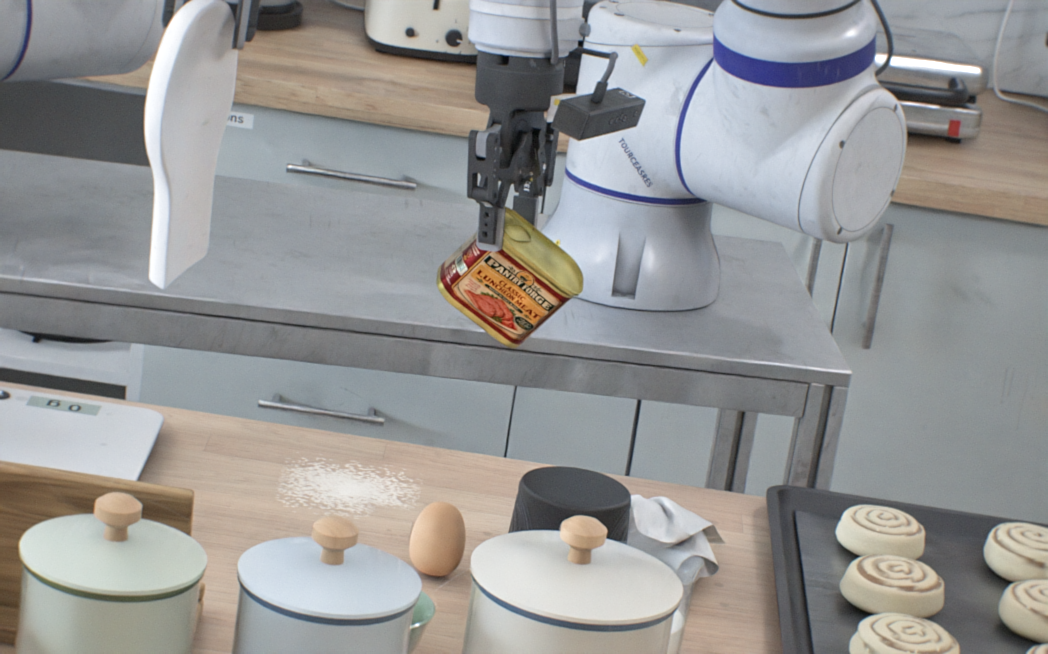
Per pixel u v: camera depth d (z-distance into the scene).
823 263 3.693
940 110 3.800
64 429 2.336
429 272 2.902
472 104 3.654
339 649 1.805
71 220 2.893
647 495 2.436
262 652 1.818
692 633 2.175
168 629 1.810
